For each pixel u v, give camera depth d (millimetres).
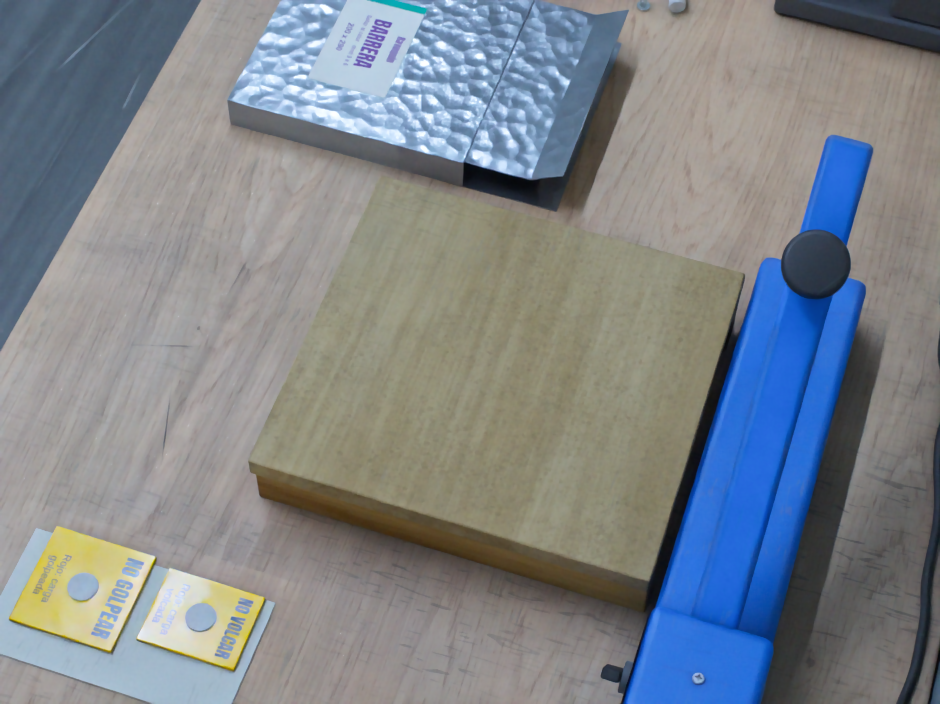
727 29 1679
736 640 1214
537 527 1319
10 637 1337
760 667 1204
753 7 1694
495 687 1322
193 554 1378
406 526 1366
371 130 1566
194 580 1359
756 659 1206
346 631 1345
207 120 1611
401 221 1469
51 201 2701
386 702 1315
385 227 1466
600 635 1346
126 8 2916
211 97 1626
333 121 1571
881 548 1388
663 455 1354
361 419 1367
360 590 1363
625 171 1586
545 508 1328
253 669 1327
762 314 1432
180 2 2924
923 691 1325
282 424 1364
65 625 1338
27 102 2805
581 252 1455
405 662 1332
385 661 1332
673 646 1211
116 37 2881
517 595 1363
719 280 1442
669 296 1432
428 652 1336
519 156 1554
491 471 1344
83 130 2776
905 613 1359
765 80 1645
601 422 1368
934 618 1357
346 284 1435
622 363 1398
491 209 1477
